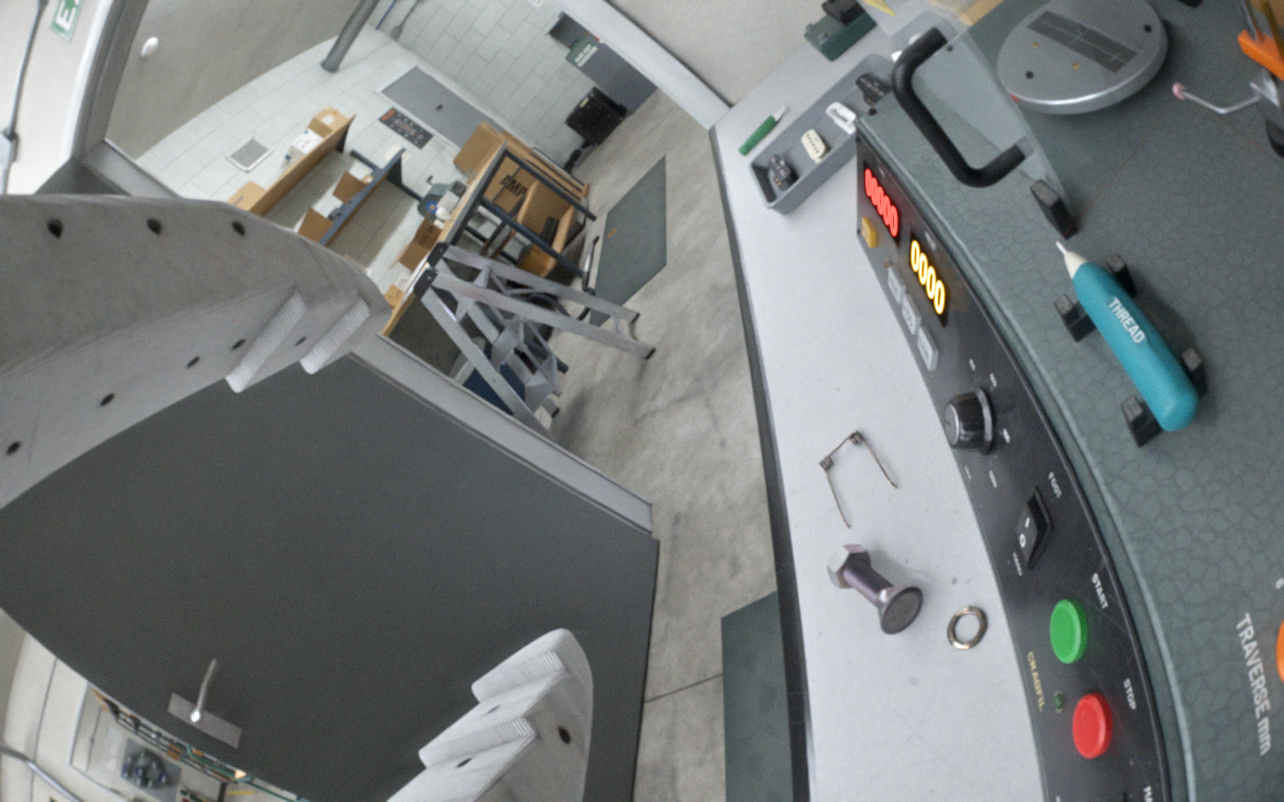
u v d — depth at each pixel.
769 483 0.426
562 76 5.868
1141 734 0.106
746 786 1.124
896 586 0.280
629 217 3.830
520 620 1.402
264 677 0.934
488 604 1.366
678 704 1.421
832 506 0.367
